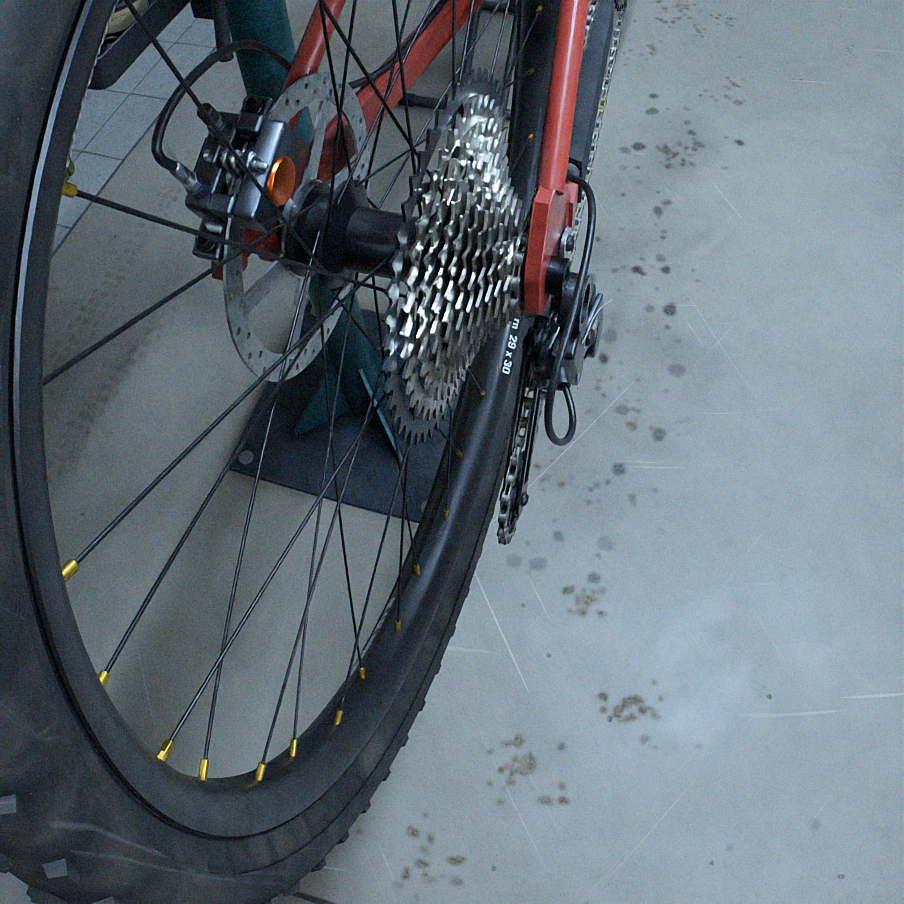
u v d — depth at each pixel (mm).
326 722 445
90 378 1280
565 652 1036
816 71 1954
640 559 1138
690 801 895
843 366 1383
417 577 613
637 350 1394
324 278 462
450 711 967
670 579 1117
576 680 1009
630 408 1316
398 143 1724
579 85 579
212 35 1979
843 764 926
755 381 1358
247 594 1055
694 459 1255
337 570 1096
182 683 949
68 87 172
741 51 1994
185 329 1369
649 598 1096
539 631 1056
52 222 173
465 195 435
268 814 318
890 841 847
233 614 1031
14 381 165
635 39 2009
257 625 1025
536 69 742
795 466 1249
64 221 1525
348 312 502
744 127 1801
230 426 1245
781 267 1532
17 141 147
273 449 1214
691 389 1344
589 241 421
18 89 143
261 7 773
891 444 1277
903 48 2042
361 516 1159
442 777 903
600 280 1496
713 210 1626
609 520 1179
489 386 742
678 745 949
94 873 170
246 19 775
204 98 1806
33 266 168
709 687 1006
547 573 1117
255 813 306
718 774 921
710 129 1792
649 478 1230
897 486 1225
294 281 1460
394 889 791
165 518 1122
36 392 172
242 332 424
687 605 1090
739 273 1519
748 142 1768
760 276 1515
